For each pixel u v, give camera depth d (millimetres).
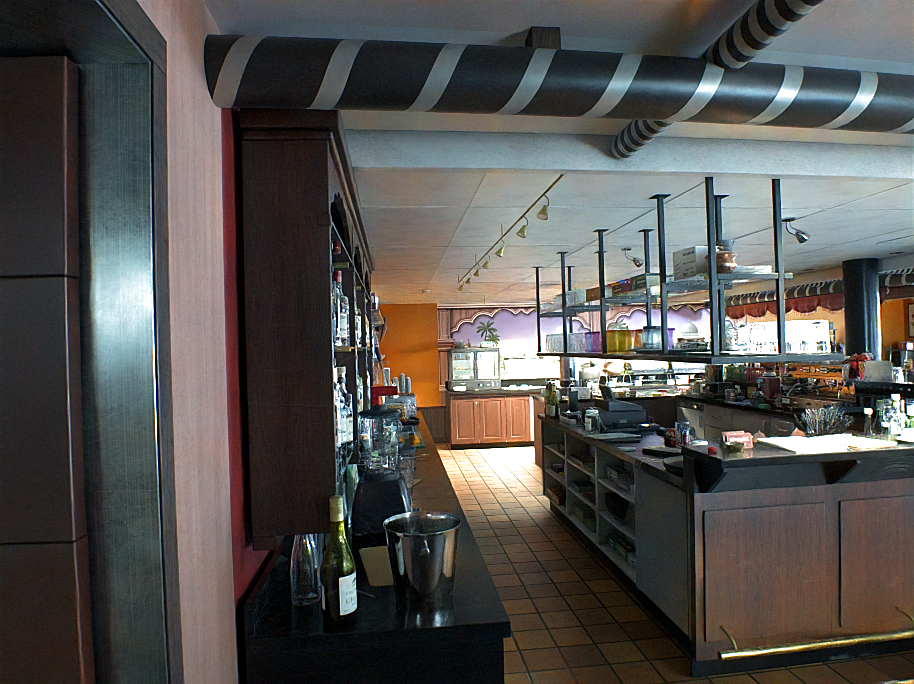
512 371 9805
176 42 1036
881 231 4042
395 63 1250
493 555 4378
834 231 4016
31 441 849
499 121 1914
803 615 2672
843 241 4445
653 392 7778
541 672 2769
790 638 2677
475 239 4029
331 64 1231
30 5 739
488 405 8954
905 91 1437
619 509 3905
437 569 1429
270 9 1237
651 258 5154
